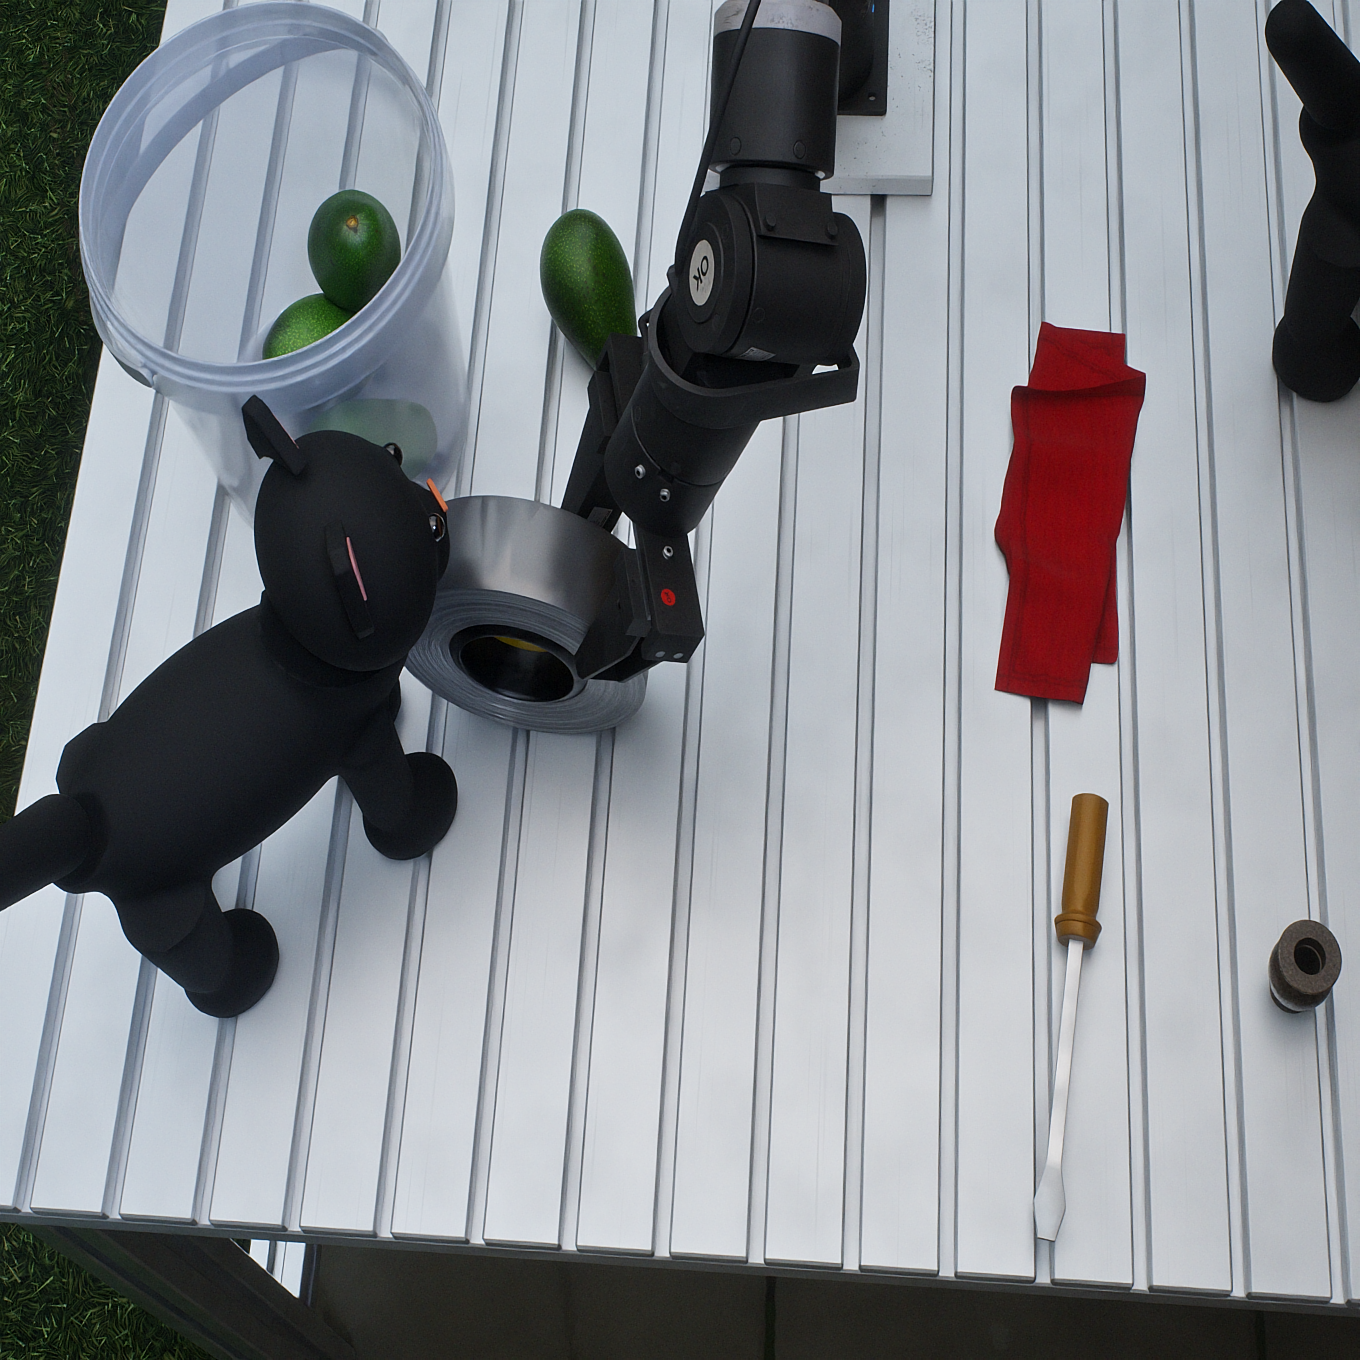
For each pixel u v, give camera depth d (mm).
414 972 1077
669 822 1085
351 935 1074
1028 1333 1717
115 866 947
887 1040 1033
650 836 1083
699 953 1057
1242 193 1207
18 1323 1779
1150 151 1223
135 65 2293
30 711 2001
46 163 2250
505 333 1207
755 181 819
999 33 1263
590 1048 1044
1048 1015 1038
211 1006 1041
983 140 1234
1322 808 1062
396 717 1116
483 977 1061
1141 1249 998
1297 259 1082
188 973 996
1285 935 991
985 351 1179
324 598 900
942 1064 1039
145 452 1195
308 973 1068
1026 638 1100
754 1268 1014
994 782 1081
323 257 1112
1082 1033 1027
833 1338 1727
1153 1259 984
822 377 862
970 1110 1017
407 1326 1756
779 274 823
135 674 1141
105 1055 1060
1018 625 1103
